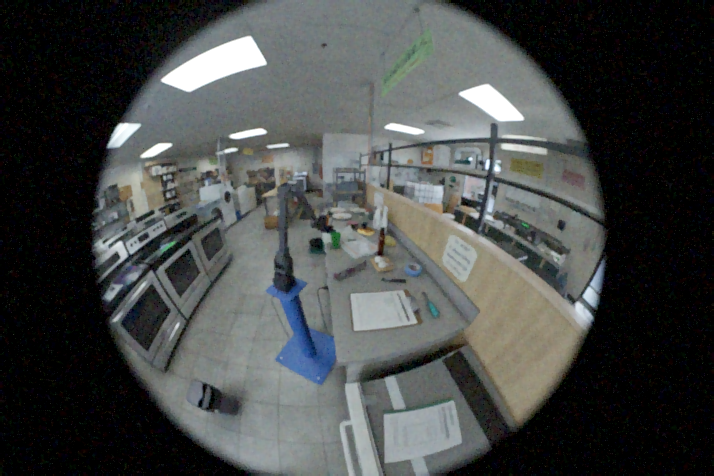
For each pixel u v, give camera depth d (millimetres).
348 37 619
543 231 1791
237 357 968
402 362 600
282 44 608
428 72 998
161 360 444
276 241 3190
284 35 493
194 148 3139
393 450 158
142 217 1715
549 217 1571
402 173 5868
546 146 183
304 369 1009
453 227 696
